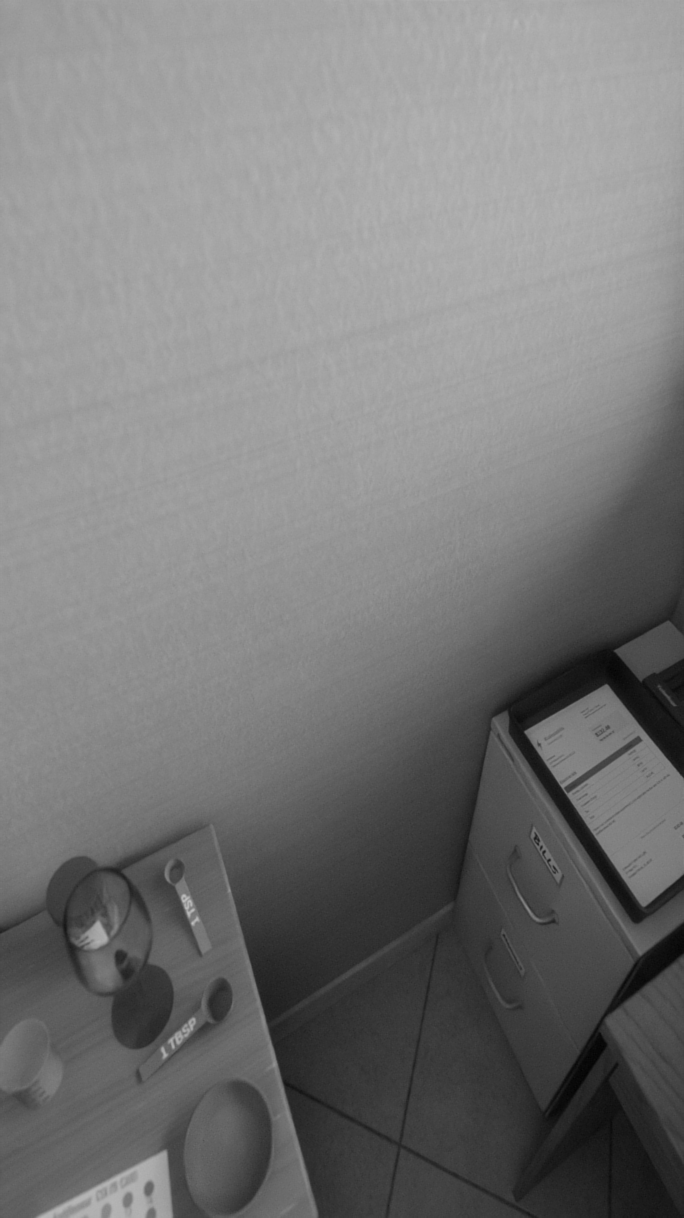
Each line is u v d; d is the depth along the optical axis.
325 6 0.478
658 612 1.296
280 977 1.318
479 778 1.290
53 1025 0.735
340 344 0.630
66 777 0.749
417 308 0.652
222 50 0.461
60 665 0.665
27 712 0.675
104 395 0.546
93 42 0.425
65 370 0.520
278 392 0.624
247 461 0.647
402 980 1.542
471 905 1.436
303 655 0.840
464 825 1.374
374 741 1.030
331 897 1.243
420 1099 1.394
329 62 0.498
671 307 0.839
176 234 0.509
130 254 0.500
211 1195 0.636
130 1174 0.652
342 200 0.558
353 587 0.820
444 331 0.683
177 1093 0.696
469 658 1.040
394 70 0.524
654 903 0.938
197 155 0.487
